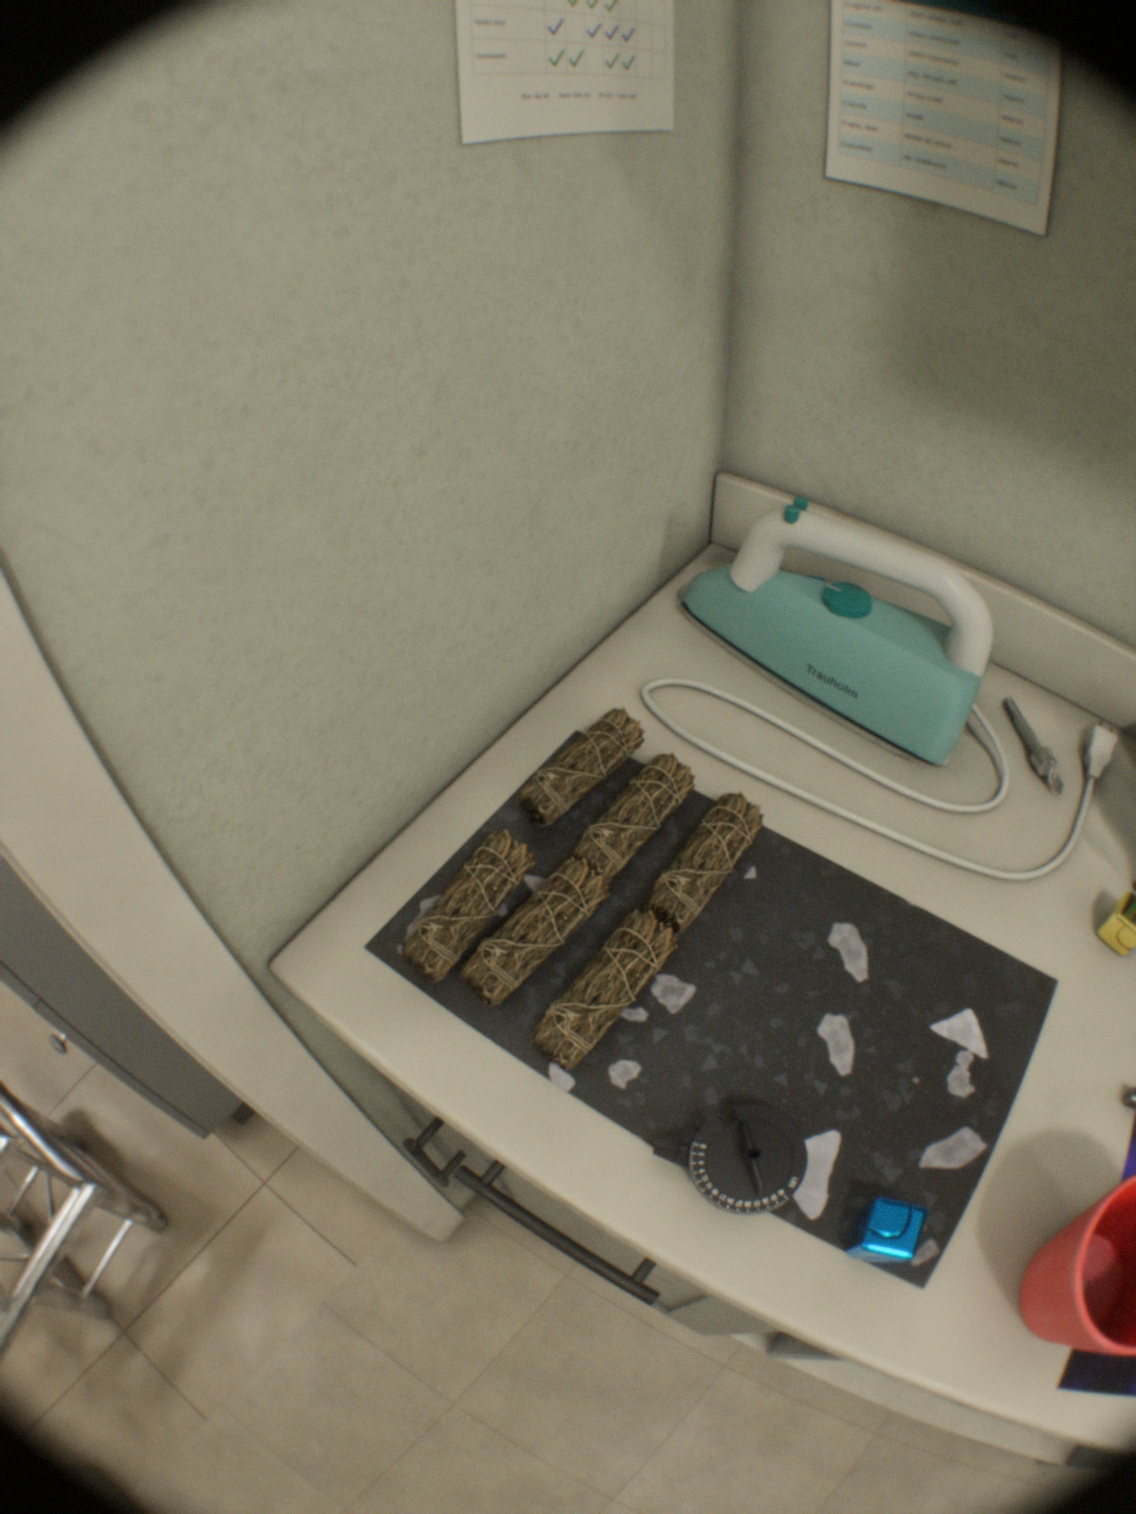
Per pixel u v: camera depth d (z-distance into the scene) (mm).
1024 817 557
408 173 296
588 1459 866
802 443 671
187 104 186
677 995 475
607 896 507
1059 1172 376
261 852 451
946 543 646
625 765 597
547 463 516
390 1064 448
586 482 566
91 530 269
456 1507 795
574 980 484
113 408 249
